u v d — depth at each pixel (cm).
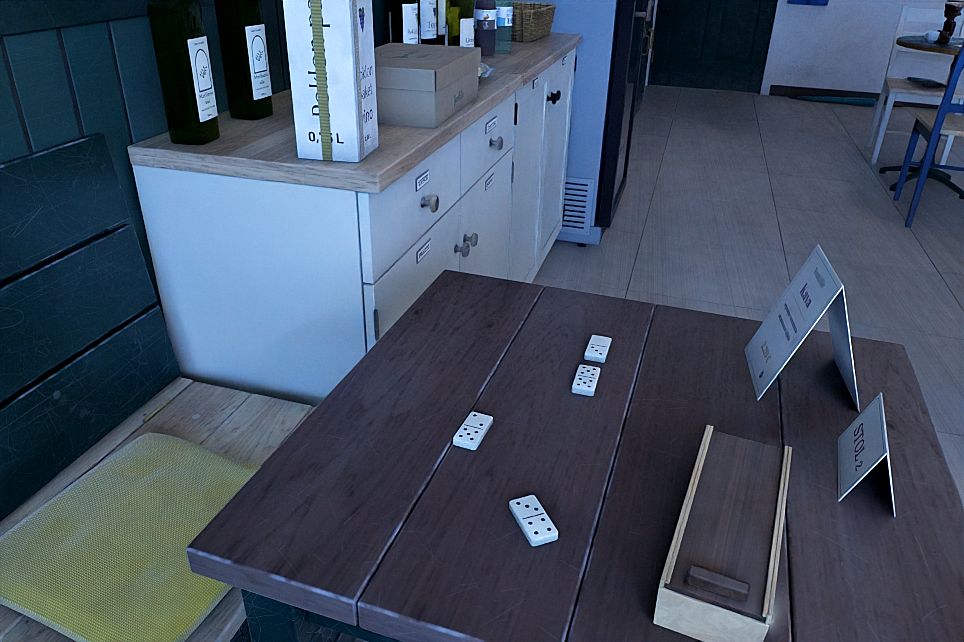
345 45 101.2
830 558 55.4
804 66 592.8
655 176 394.9
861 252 304.9
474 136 155.1
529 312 91.1
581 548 55.9
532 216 233.9
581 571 54.0
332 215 110.5
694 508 54.1
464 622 49.7
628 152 330.9
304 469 63.5
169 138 120.1
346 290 116.2
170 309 129.8
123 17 111.0
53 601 81.2
